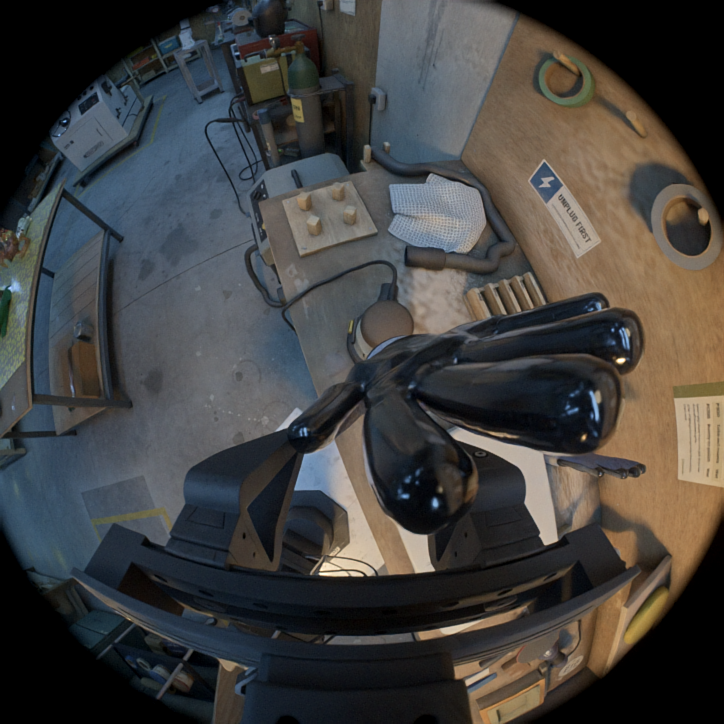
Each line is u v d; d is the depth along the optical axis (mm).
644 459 323
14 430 1206
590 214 313
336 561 577
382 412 77
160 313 1399
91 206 1535
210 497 64
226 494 64
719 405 147
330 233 519
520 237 526
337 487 604
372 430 68
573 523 461
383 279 521
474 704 360
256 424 1335
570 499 470
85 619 769
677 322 215
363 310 511
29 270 598
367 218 526
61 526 1134
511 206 503
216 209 1501
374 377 142
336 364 497
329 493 601
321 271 520
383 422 67
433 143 663
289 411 1348
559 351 57
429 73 454
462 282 525
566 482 475
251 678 89
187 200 1515
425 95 539
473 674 389
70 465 1230
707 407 172
